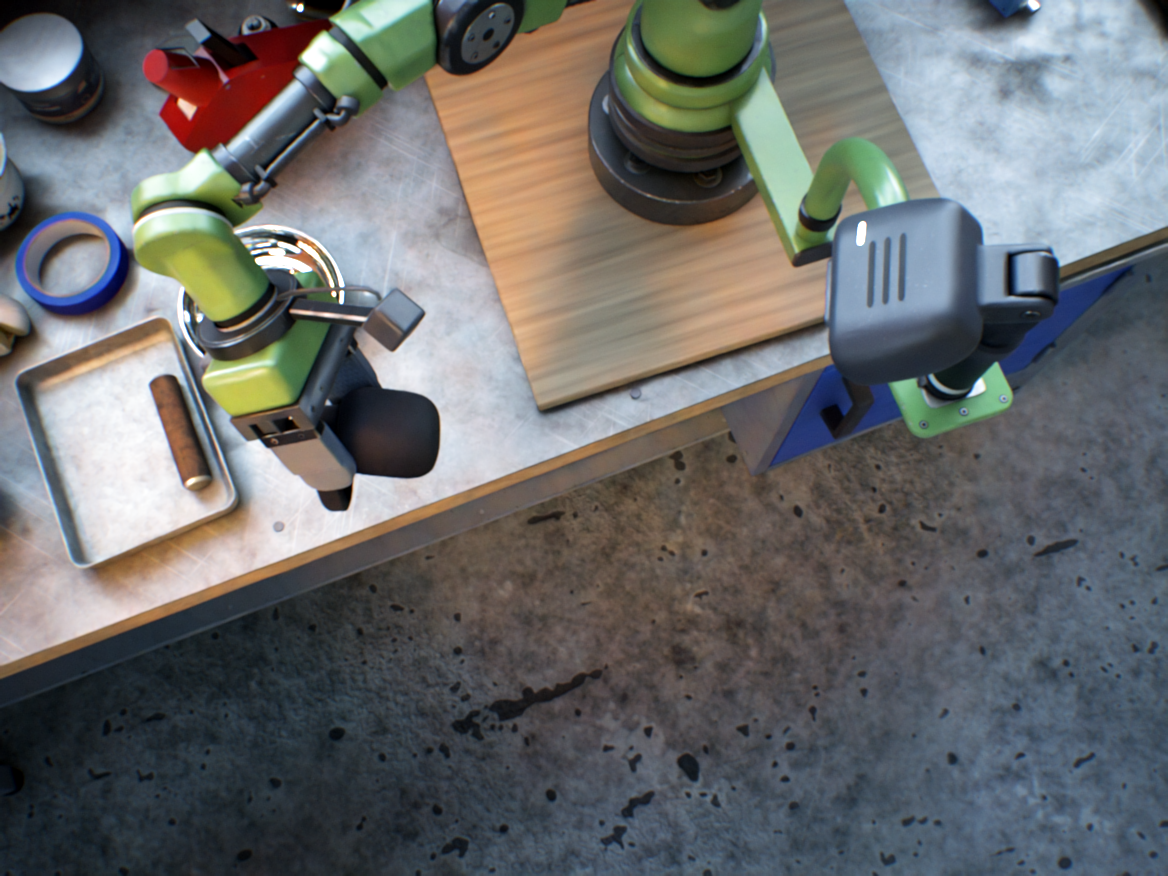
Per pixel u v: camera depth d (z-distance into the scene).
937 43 1.129
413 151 1.105
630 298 1.032
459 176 1.077
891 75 1.118
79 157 1.112
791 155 0.910
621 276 1.039
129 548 0.959
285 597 1.683
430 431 0.733
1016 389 1.767
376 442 0.717
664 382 1.026
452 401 1.025
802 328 1.039
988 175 1.082
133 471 1.007
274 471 1.008
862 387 1.261
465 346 1.041
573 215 1.060
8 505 1.004
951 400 0.654
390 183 1.095
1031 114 1.101
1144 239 1.074
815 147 1.076
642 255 1.045
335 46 0.610
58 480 1.000
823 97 1.092
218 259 0.633
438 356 1.038
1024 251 0.531
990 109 1.104
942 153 1.091
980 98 1.108
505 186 1.071
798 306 1.026
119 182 1.102
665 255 1.045
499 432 1.015
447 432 1.016
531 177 1.073
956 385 0.634
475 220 1.061
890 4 1.144
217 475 1.004
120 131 1.120
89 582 0.981
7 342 1.041
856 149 0.733
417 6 0.620
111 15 1.162
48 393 1.032
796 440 1.498
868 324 0.538
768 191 0.903
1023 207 1.071
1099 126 1.096
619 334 1.022
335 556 1.695
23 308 1.037
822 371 1.221
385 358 1.039
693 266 1.041
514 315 1.030
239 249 0.645
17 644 0.966
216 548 0.988
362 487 1.002
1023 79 1.114
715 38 0.855
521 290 1.037
